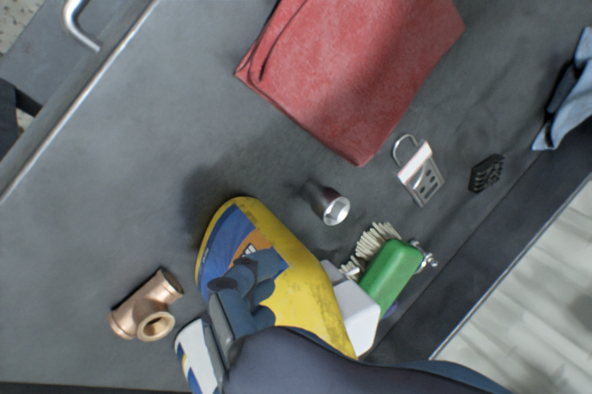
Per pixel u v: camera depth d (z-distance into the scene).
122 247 0.294
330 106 0.312
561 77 0.546
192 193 0.305
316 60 0.282
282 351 0.109
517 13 0.418
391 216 0.482
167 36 0.237
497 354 0.601
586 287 0.585
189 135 0.279
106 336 0.328
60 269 0.275
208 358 0.340
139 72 0.239
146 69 0.240
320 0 0.257
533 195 0.617
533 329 0.602
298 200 0.375
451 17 0.332
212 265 0.311
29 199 0.241
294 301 0.246
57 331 0.299
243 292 0.162
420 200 0.489
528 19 0.434
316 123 0.312
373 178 0.423
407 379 0.094
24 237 0.250
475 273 0.617
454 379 0.092
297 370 0.105
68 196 0.253
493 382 0.092
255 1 0.256
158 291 0.305
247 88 0.285
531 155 0.623
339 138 0.332
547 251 0.637
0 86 0.680
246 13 0.257
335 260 0.462
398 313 0.644
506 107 0.504
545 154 0.633
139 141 0.261
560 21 0.472
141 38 0.230
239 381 0.112
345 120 0.328
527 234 0.598
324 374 0.102
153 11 0.226
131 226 0.289
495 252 0.613
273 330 0.116
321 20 0.266
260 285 0.190
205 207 0.318
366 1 0.281
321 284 0.255
